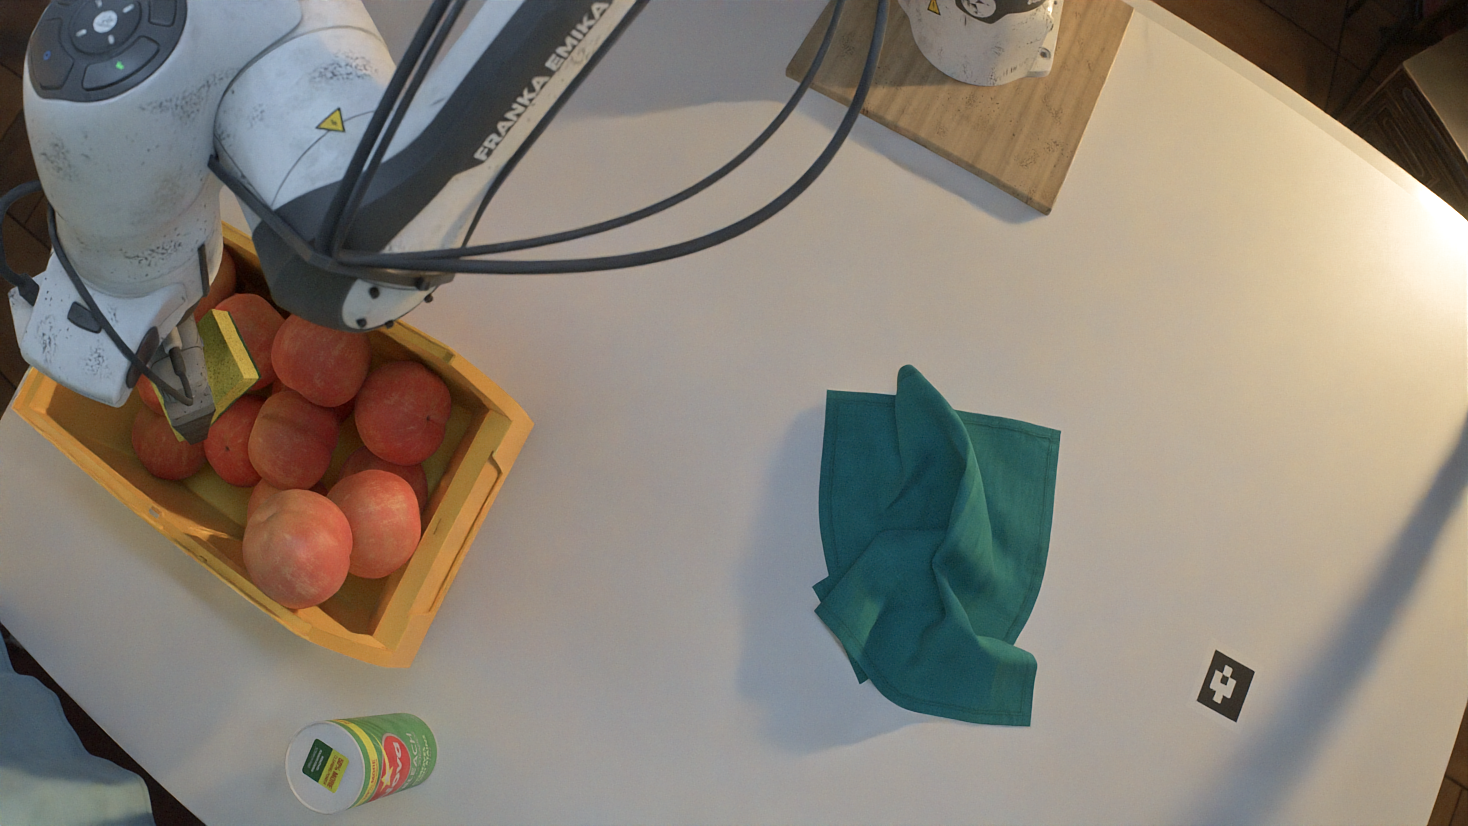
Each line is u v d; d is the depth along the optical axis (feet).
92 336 1.242
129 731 2.498
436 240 1.225
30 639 2.558
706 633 2.607
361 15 1.253
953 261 2.886
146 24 0.939
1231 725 2.530
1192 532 2.678
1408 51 6.507
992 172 2.912
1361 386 2.799
